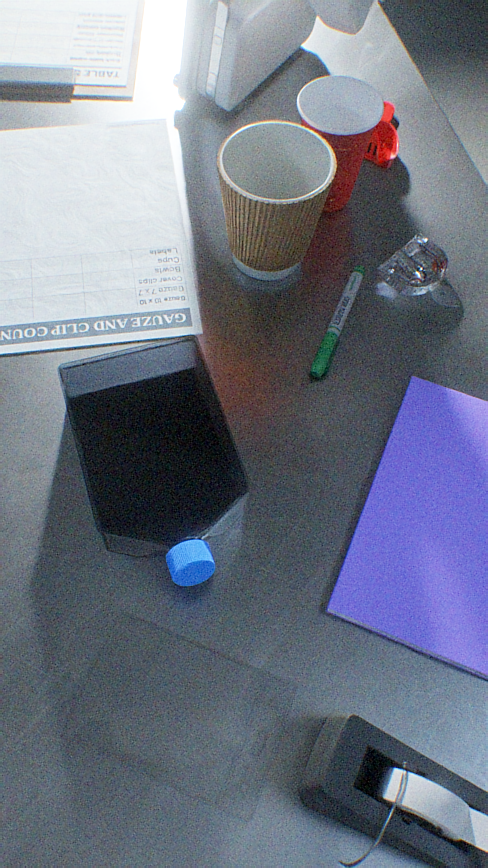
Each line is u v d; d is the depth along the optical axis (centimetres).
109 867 48.6
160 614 56.7
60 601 56.9
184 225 75.7
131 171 79.2
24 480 61.7
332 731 48.1
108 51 88.3
